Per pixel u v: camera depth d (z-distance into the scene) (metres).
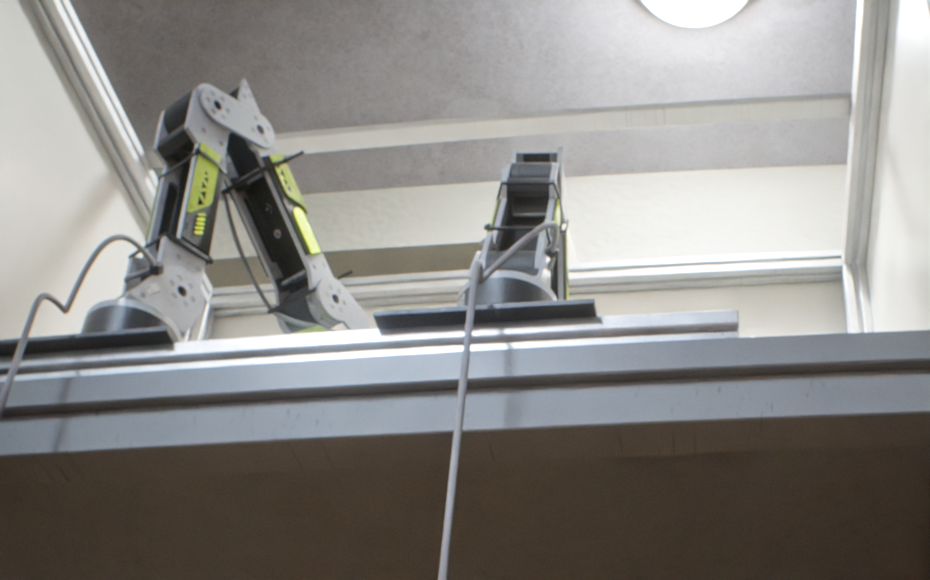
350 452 1.013
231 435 1.009
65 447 1.024
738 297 2.240
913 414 0.950
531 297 1.108
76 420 1.037
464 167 2.927
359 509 1.166
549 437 0.989
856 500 1.130
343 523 1.187
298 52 2.649
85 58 1.853
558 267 1.493
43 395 1.043
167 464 1.033
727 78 2.686
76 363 1.076
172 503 1.164
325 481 1.127
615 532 1.188
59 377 1.051
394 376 1.008
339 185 2.982
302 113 2.794
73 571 1.280
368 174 2.950
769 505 1.142
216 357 1.066
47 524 1.201
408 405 1.004
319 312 1.407
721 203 2.855
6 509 1.180
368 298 2.317
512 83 2.714
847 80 2.678
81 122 1.921
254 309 2.339
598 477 1.111
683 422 0.968
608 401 0.984
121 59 2.662
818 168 2.886
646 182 2.913
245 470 1.038
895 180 1.783
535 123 1.998
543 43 2.621
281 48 2.640
